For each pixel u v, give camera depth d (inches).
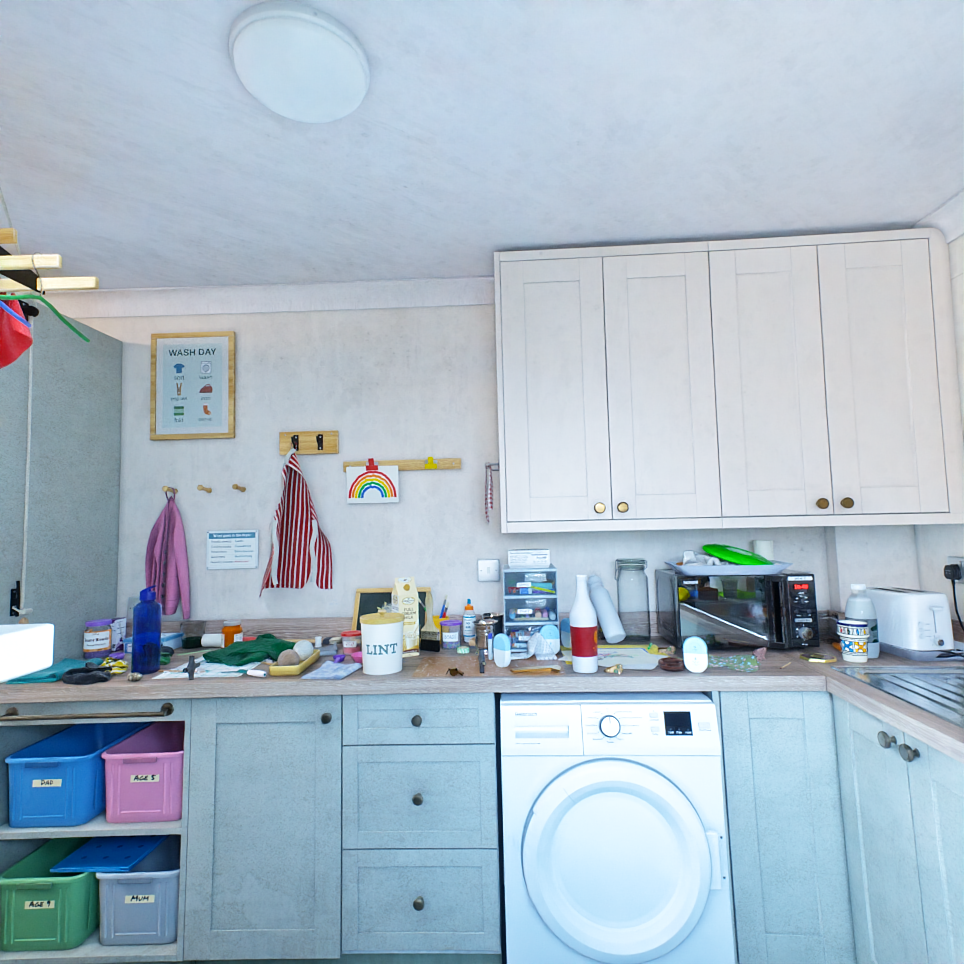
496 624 86.32
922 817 53.12
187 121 57.24
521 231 79.48
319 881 67.94
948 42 50.73
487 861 67.25
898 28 49.01
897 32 49.40
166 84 52.62
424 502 94.36
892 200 75.09
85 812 71.30
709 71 52.49
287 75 47.98
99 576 91.55
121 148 61.15
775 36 49.12
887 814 58.39
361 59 48.83
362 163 63.98
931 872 52.41
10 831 70.51
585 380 81.05
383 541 94.19
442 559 93.54
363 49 48.81
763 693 67.22
